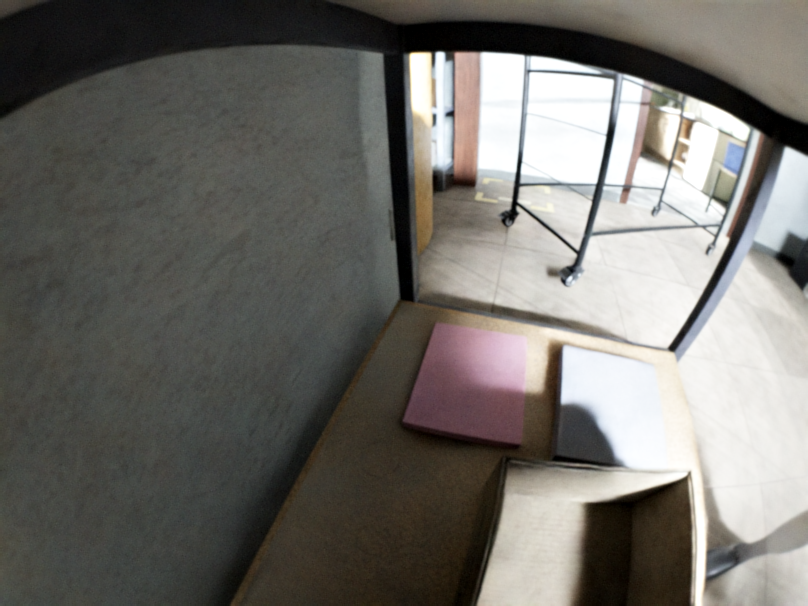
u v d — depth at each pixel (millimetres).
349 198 472
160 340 198
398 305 649
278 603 215
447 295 965
